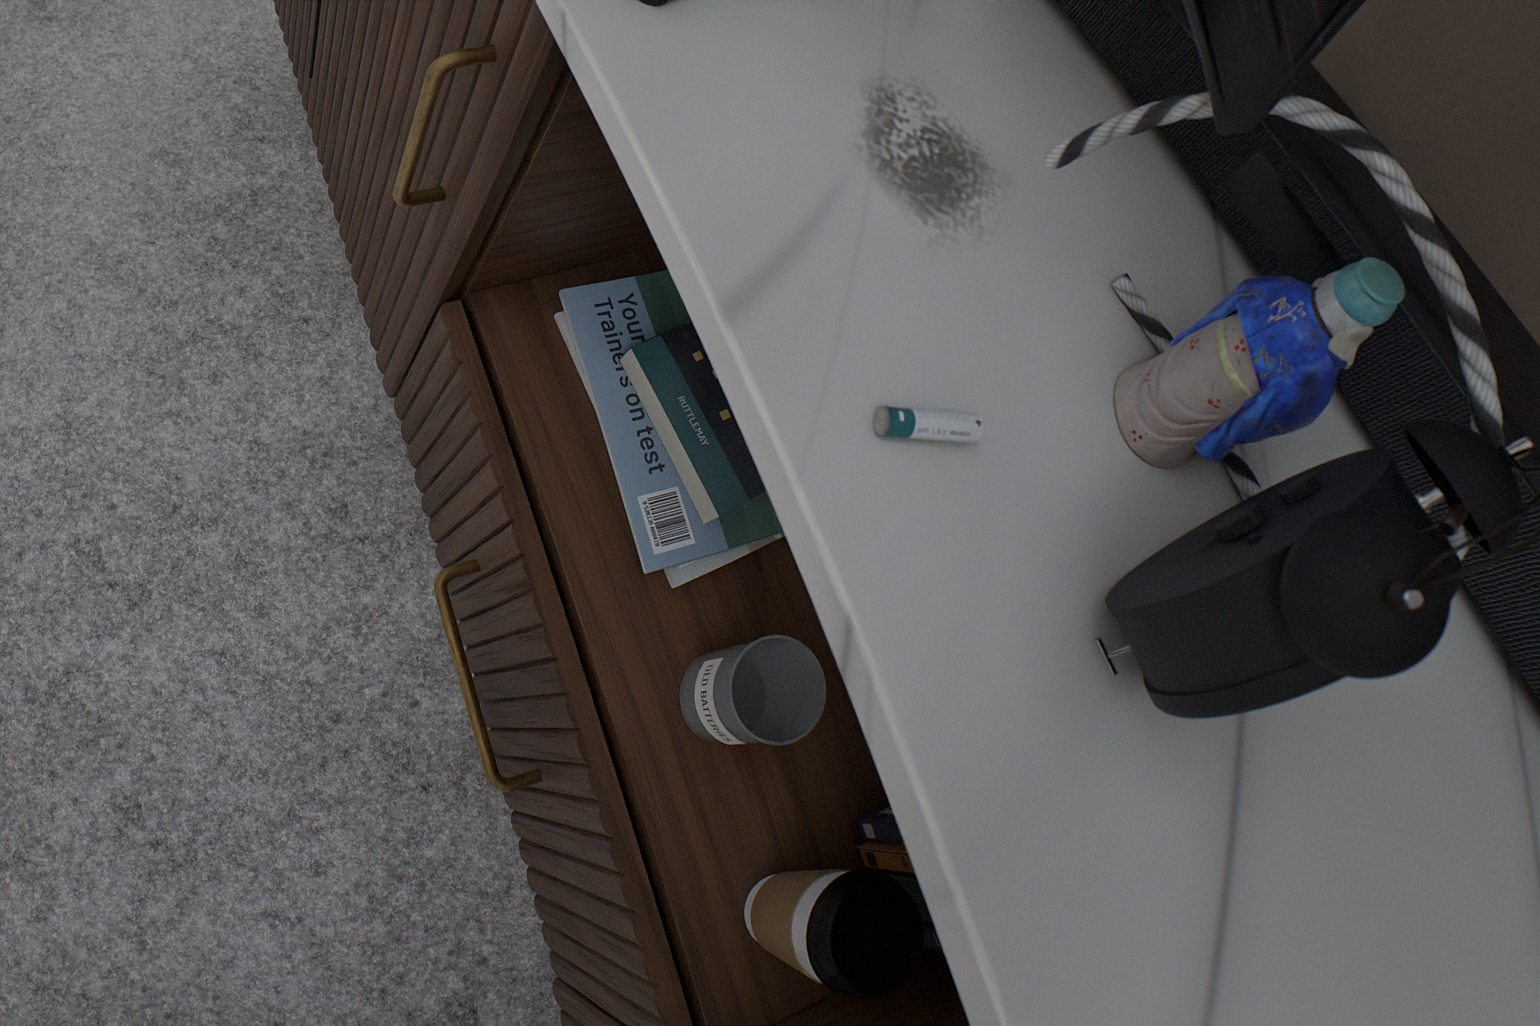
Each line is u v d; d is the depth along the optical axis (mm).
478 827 669
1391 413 219
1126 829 165
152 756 717
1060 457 252
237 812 683
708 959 344
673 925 363
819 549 243
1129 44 355
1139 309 282
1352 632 117
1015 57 384
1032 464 252
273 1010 558
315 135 1011
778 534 513
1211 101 210
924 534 240
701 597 494
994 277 304
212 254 1094
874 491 253
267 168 1179
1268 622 142
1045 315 291
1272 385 197
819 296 304
